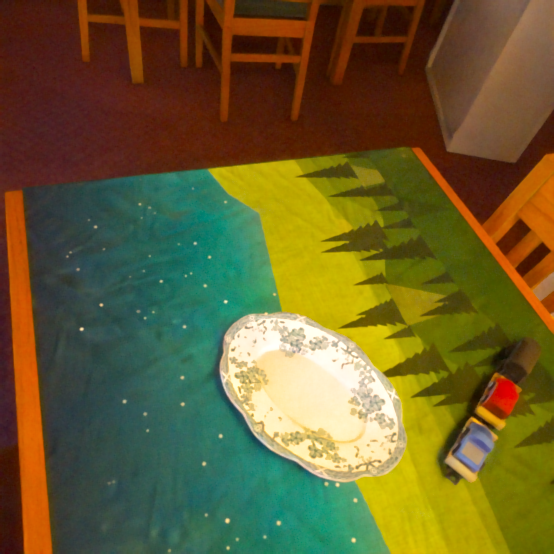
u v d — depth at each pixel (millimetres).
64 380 474
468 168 2107
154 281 565
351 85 2363
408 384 541
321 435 479
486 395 510
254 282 590
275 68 2328
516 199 758
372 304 602
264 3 1733
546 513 479
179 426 466
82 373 481
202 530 415
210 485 439
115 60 2126
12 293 523
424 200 748
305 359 529
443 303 625
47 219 592
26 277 538
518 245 774
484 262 686
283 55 1856
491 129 2055
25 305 517
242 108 2077
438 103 2357
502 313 633
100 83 2003
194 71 2187
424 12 3091
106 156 1741
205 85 2134
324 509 444
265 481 450
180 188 667
